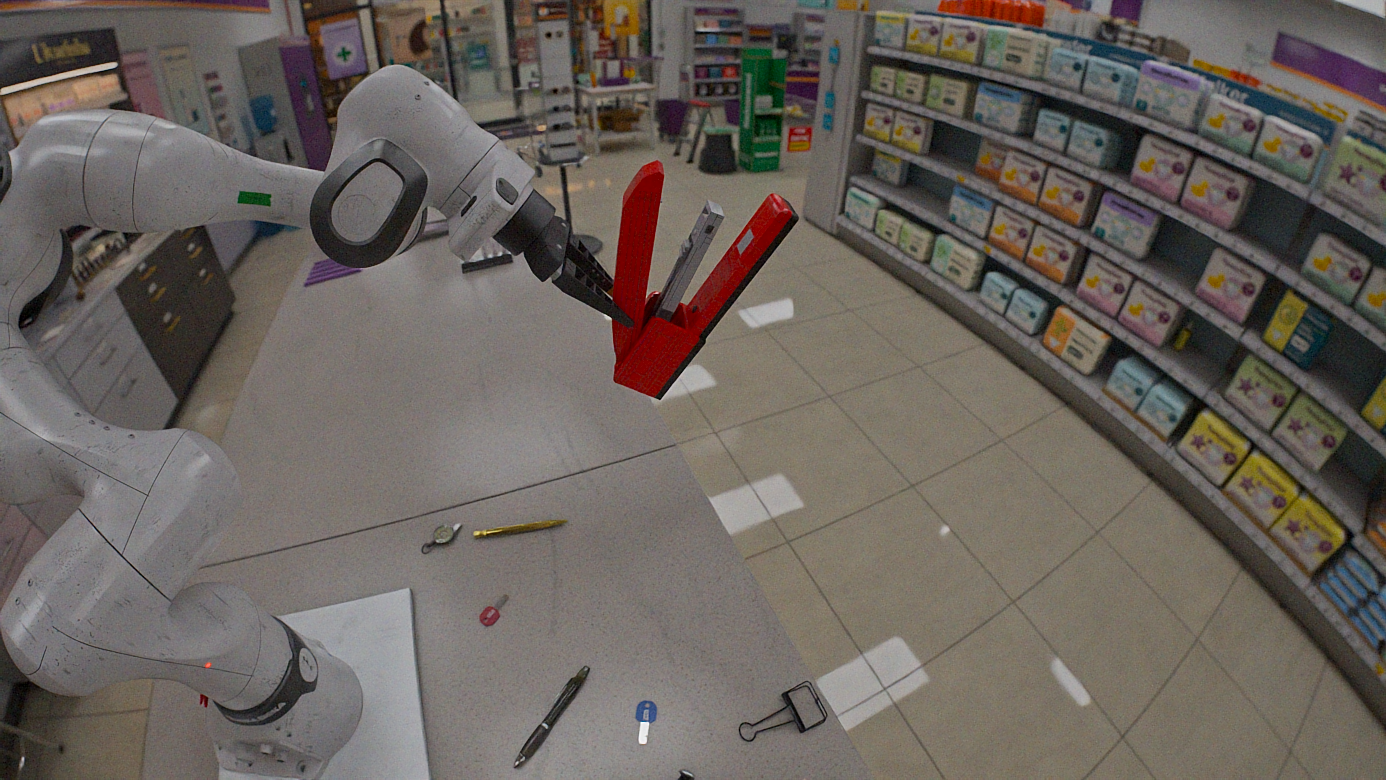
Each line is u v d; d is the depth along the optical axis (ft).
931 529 5.704
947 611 4.834
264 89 14.049
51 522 3.615
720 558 2.238
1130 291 6.101
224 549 2.120
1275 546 4.027
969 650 4.447
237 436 2.802
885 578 5.231
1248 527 4.405
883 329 9.178
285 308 4.156
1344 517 3.160
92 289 5.450
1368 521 2.956
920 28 8.266
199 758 1.290
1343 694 2.620
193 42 9.799
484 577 2.144
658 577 2.165
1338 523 3.253
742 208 14.110
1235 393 4.705
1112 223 6.074
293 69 14.921
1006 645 4.425
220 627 1.076
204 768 1.265
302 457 2.683
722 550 2.272
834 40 10.188
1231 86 4.273
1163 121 4.840
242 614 1.164
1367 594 2.716
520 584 2.125
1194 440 5.236
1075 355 7.055
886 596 5.054
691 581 2.148
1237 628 3.871
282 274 11.831
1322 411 3.511
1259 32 9.759
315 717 1.366
